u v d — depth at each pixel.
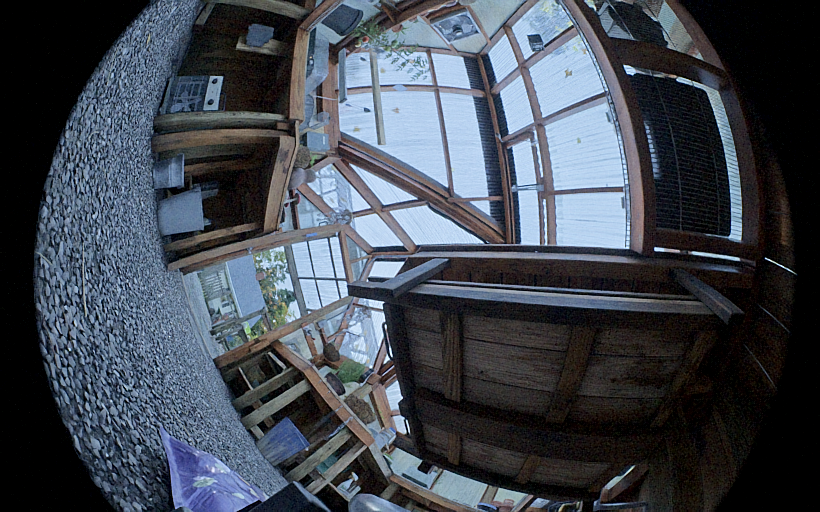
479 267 0.514
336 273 3.730
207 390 0.580
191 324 0.936
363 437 1.354
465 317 0.392
